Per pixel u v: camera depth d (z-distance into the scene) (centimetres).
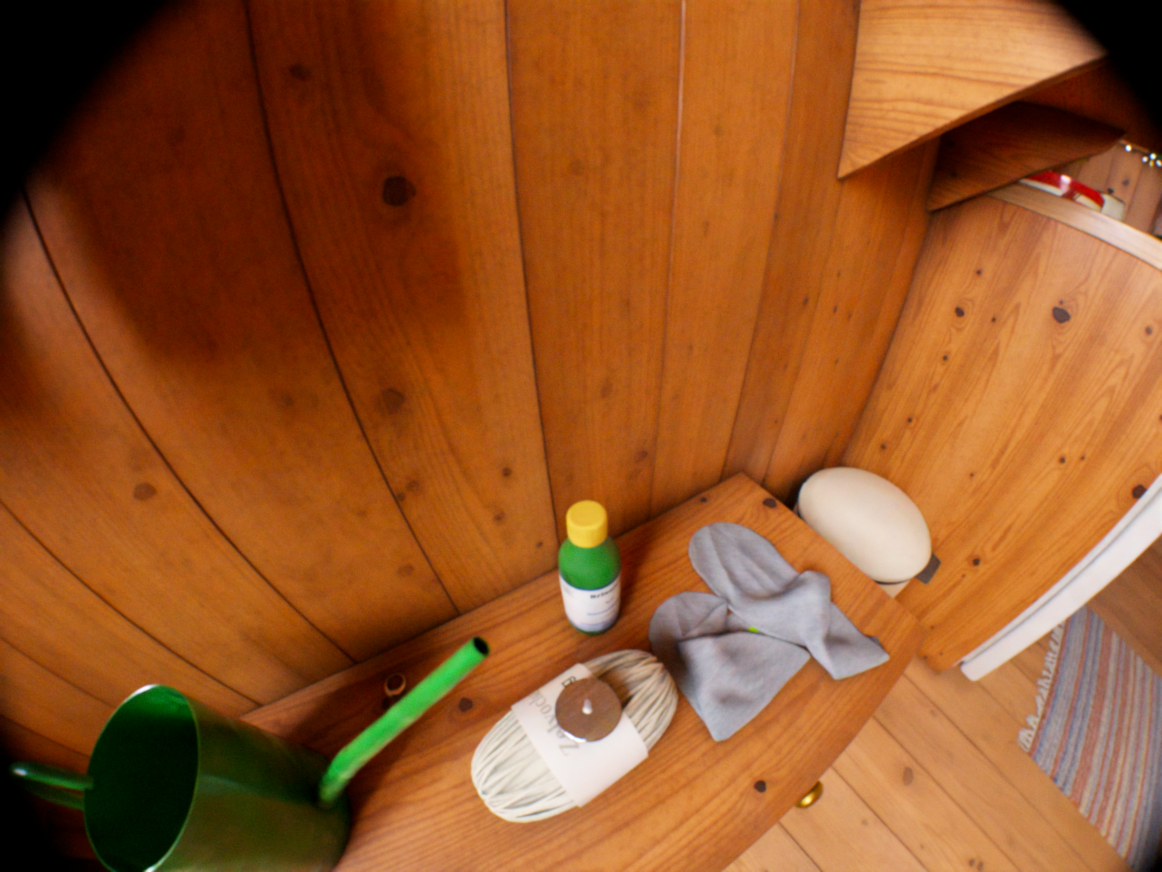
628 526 42.2
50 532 9.4
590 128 16.4
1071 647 64.0
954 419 51.9
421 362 19.9
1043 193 25.9
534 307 21.8
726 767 24.9
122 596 14.0
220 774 11.9
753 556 38.9
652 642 32.6
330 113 10.0
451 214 15.9
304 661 26.5
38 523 8.8
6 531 7.2
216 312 11.9
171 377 11.8
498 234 17.9
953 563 59.5
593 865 20.0
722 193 23.2
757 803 22.7
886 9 14.3
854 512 53.7
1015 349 38.9
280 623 23.2
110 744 10.3
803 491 60.8
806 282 34.4
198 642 19.1
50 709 11.1
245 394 14.8
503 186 16.3
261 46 6.5
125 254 7.8
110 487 11.5
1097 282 24.9
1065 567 39.6
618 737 20.9
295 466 18.5
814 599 31.9
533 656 31.9
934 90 16.1
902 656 30.0
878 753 58.0
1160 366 20.8
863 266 38.6
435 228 15.9
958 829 43.4
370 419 19.9
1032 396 38.9
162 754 13.8
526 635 33.3
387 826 20.7
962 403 49.7
